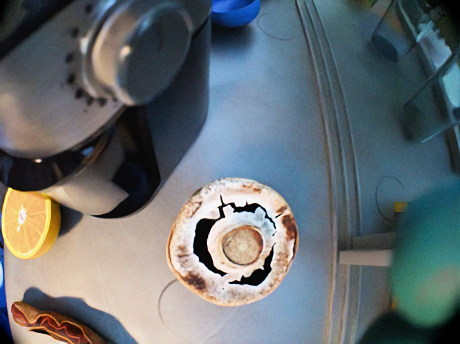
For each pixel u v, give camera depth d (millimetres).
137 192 200
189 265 159
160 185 206
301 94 257
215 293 157
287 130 242
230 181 174
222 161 227
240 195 177
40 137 73
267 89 255
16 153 80
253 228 160
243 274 166
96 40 59
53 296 173
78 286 181
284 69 266
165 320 181
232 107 245
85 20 52
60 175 97
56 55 51
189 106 169
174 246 157
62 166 97
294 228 178
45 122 68
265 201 179
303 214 219
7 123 57
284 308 192
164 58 74
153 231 204
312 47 283
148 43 61
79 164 100
